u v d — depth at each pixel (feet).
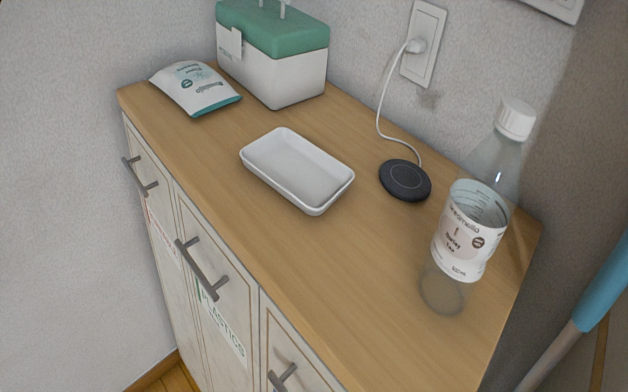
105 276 2.616
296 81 2.141
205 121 1.927
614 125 1.402
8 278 1.950
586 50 1.392
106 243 2.507
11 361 2.150
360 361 1.094
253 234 1.396
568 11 1.352
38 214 1.989
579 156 1.564
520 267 1.510
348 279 1.314
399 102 2.237
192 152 1.710
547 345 2.009
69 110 1.908
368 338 1.155
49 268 2.191
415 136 2.235
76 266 2.368
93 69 1.927
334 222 1.521
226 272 1.570
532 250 1.605
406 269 1.397
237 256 1.406
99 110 2.063
